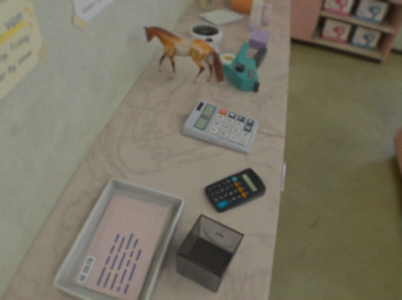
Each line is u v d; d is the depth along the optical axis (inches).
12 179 16.69
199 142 27.57
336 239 61.16
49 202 21.25
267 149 27.61
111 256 19.46
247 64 34.18
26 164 17.79
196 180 24.71
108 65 25.95
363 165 76.10
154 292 18.46
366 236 61.92
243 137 27.47
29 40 15.39
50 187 21.05
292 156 76.34
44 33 16.59
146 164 25.42
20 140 16.78
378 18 103.66
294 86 97.43
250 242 21.35
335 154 78.00
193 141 27.60
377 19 104.03
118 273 18.73
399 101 98.24
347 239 61.26
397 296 52.93
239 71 32.62
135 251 19.87
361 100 95.97
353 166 75.59
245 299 18.56
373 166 76.13
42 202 20.33
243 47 37.34
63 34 18.45
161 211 22.13
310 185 70.49
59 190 22.39
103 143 26.64
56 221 21.13
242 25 44.88
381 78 107.47
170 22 40.23
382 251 59.56
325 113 89.32
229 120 28.42
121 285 18.22
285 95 33.42
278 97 33.05
